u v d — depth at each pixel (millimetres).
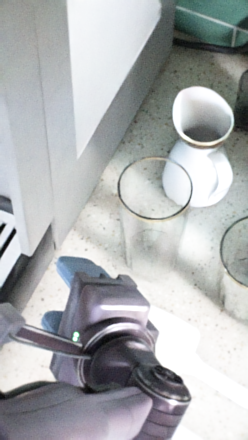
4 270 965
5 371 997
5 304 812
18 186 858
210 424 974
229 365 1004
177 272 1054
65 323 875
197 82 1177
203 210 1091
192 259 1062
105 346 820
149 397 762
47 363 1002
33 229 938
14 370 998
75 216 1060
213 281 1049
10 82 748
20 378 994
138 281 1048
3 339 798
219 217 1087
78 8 836
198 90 1038
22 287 976
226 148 1132
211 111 1045
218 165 1009
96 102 977
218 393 990
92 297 836
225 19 1162
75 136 952
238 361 1006
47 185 928
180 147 1048
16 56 740
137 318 848
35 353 1007
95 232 1076
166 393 763
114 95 1027
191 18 1185
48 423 647
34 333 813
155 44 1103
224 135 1034
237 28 1165
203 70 1185
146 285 1046
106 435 685
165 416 765
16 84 761
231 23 1163
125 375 797
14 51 733
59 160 933
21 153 829
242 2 1128
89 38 892
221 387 982
